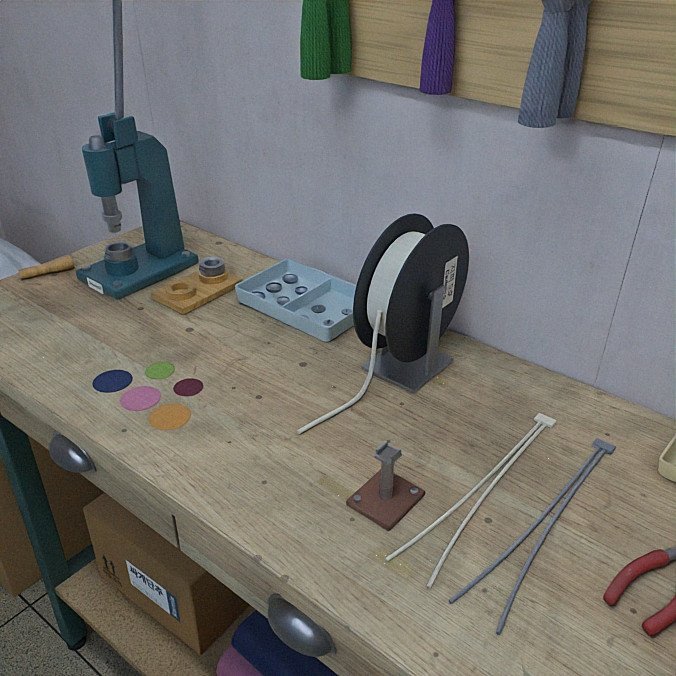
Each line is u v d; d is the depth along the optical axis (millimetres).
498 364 1010
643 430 895
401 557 728
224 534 753
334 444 869
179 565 1258
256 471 830
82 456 1025
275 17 1057
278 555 730
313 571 713
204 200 1357
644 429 896
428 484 813
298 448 863
